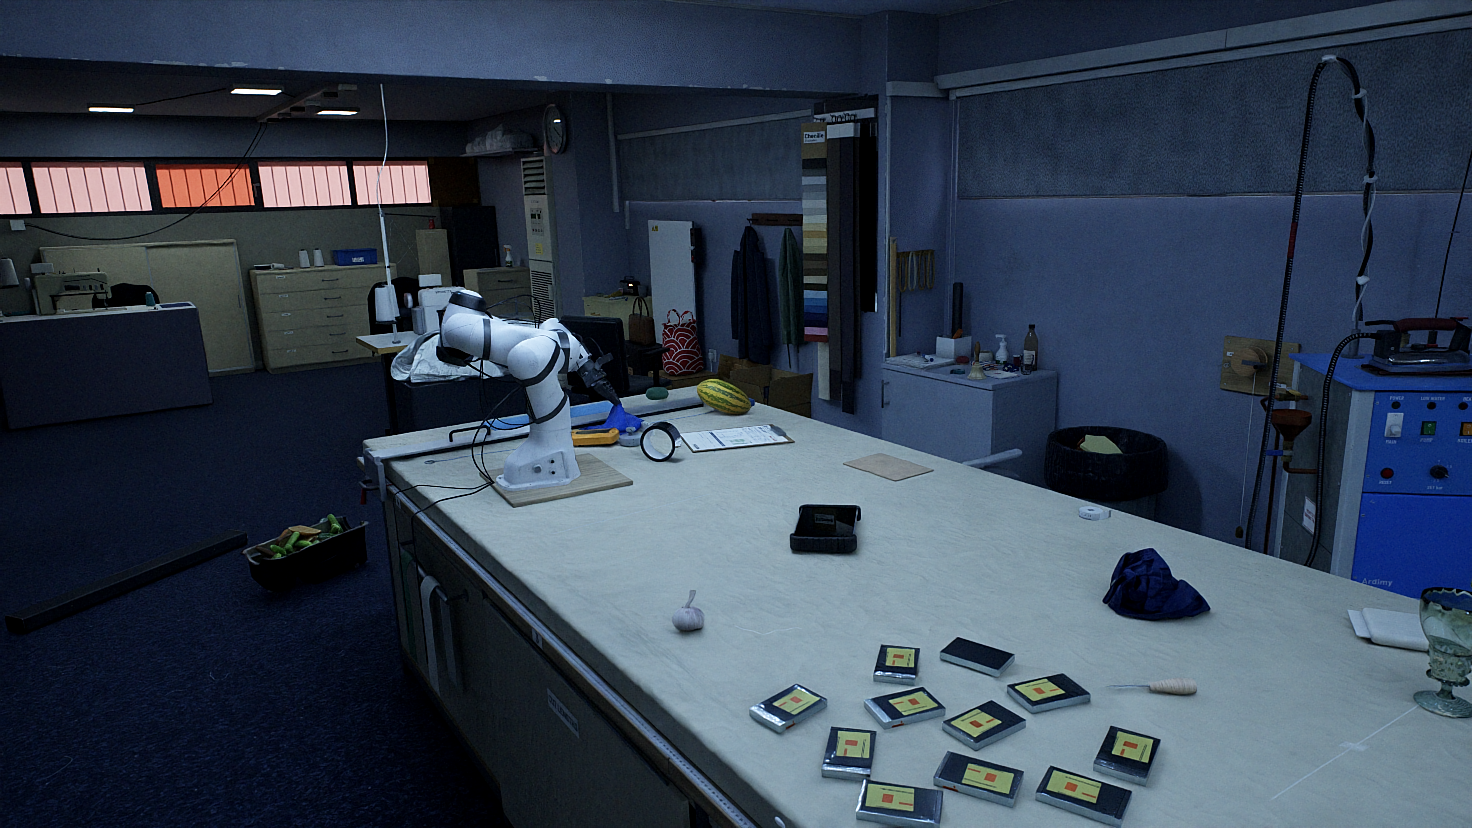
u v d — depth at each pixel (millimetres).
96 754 2831
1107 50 3598
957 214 4498
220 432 6670
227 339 8763
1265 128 3228
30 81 5884
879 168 4323
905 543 2043
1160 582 1652
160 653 3441
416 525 2741
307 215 9115
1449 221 2888
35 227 7930
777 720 1358
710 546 2059
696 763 1373
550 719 1937
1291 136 3165
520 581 1927
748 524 2186
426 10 3243
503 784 2310
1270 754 1277
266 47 3000
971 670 1510
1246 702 1402
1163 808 1175
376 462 2746
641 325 6238
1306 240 3227
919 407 4299
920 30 4261
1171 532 2065
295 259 9124
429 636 2481
